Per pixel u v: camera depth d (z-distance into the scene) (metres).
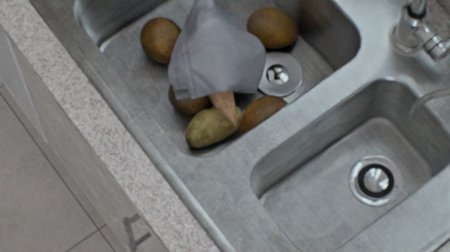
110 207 2.268
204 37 1.872
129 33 2.023
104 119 1.763
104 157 1.739
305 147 1.813
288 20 1.961
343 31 1.869
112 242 2.623
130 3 1.974
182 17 2.034
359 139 1.885
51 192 2.672
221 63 1.862
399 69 1.788
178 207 1.706
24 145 2.719
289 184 1.856
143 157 1.738
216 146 1.937
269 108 1.881
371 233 1.684
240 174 1.723
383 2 1.835
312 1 1.906
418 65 1.791
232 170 1.726
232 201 1.706
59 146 2.416
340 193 1.849
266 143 1.742
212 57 1.862
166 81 1.985
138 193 1.715
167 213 1.703
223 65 1.863
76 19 1.830
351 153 1.876
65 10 1.836
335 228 1.826
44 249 2.617
